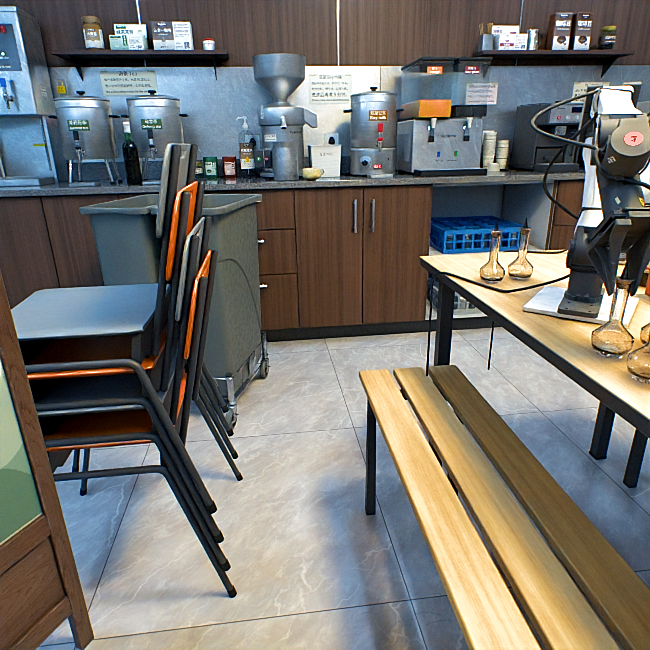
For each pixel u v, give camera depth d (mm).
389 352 2672
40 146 2784
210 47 2651
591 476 1663
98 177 2906
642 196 735
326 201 2531
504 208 3235
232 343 1948
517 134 2986
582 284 975
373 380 1401
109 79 2749
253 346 2201
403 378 1409
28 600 980
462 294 1175
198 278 1052
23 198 2349
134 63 2747
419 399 1293
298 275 2647
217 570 1216
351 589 1261
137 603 1234
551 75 3036
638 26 3009
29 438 930
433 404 1267
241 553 1379
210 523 1162
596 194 952
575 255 944
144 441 1124
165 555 1377
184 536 1443
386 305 2770
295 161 2510
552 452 1794
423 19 2850
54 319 1113
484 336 2863
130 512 1542
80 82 2738
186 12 2695
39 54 2577
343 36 2829
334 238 2602
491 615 702
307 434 1936
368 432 1410
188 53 2613
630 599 722
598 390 702
